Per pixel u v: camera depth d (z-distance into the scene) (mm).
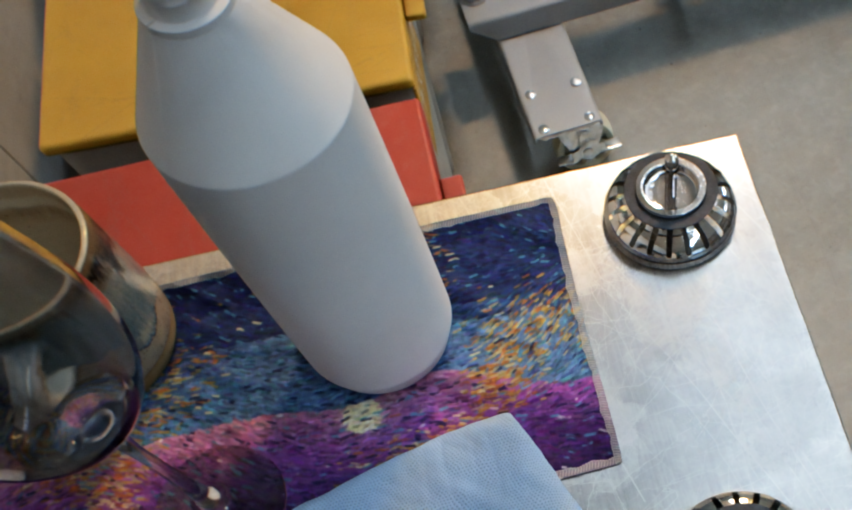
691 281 465
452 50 1681
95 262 389
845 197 1529
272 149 283
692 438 433
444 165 1236
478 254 475
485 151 1591
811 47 1654
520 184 492
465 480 399
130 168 864
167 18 255
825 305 1453
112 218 843
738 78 1633
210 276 475
